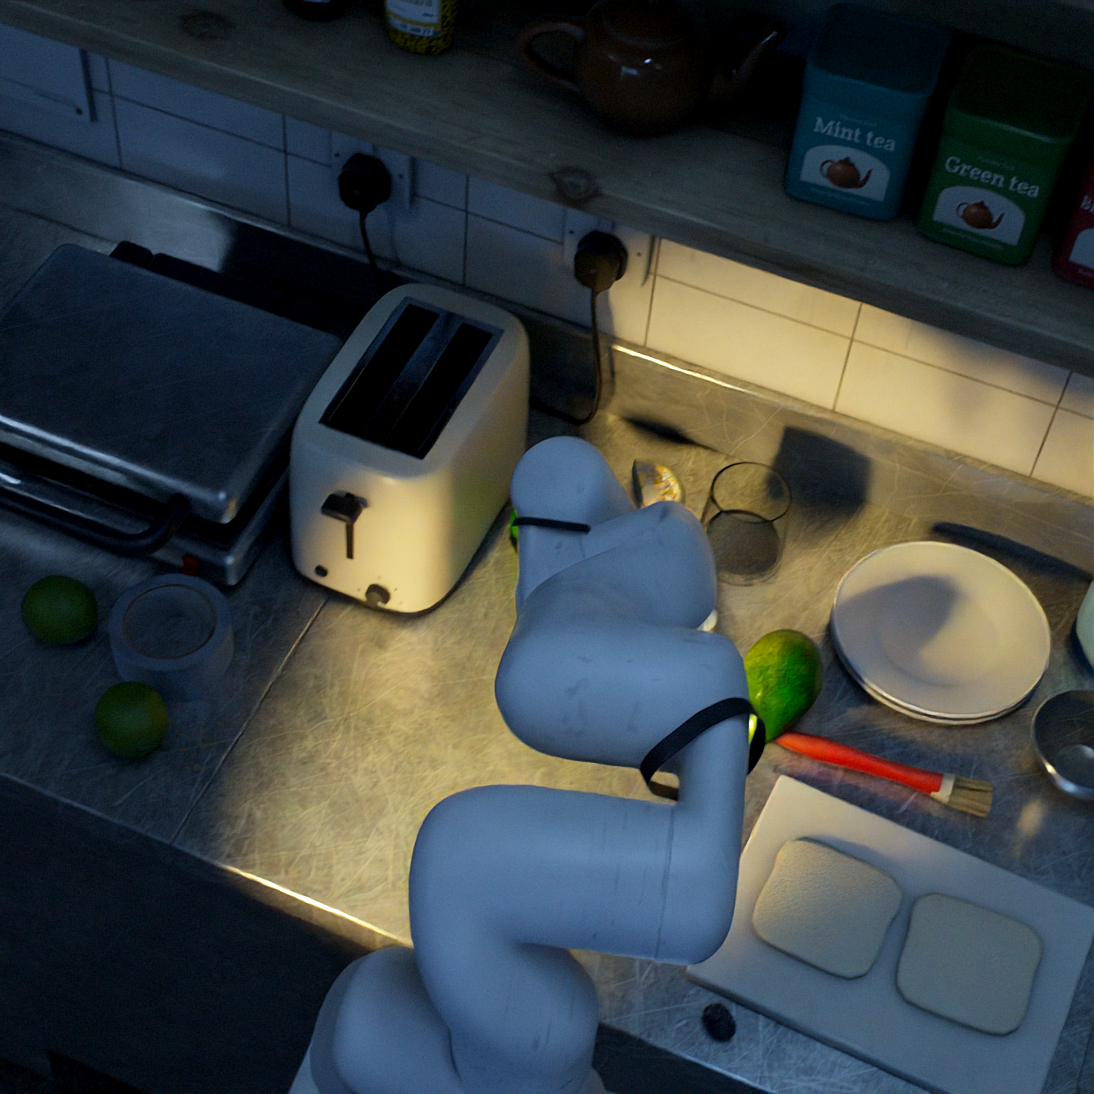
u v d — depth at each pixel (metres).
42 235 2.132
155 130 1.993
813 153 1.476
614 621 1.100
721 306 1.860
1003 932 1.630
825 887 1.647
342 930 1.651
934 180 1.456
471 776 1.725
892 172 1.466
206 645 1.742
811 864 1.660
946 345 1.785
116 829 1.683
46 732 1.725
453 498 1.739
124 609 1.761
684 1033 1.583
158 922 1.821
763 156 1.549
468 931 1.009
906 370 1.826
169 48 1.587
